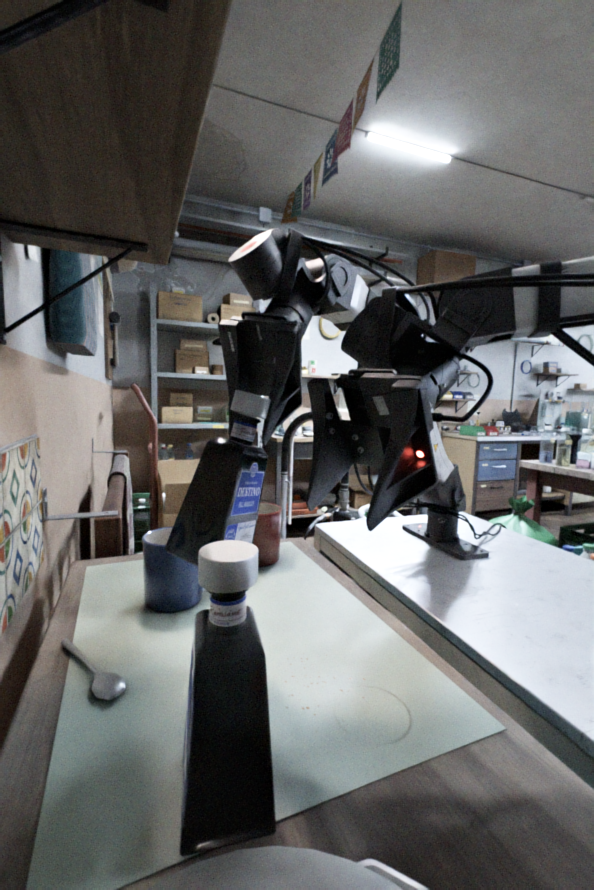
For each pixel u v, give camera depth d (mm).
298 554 757
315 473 385
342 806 295
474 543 873
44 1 216
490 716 381
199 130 312
